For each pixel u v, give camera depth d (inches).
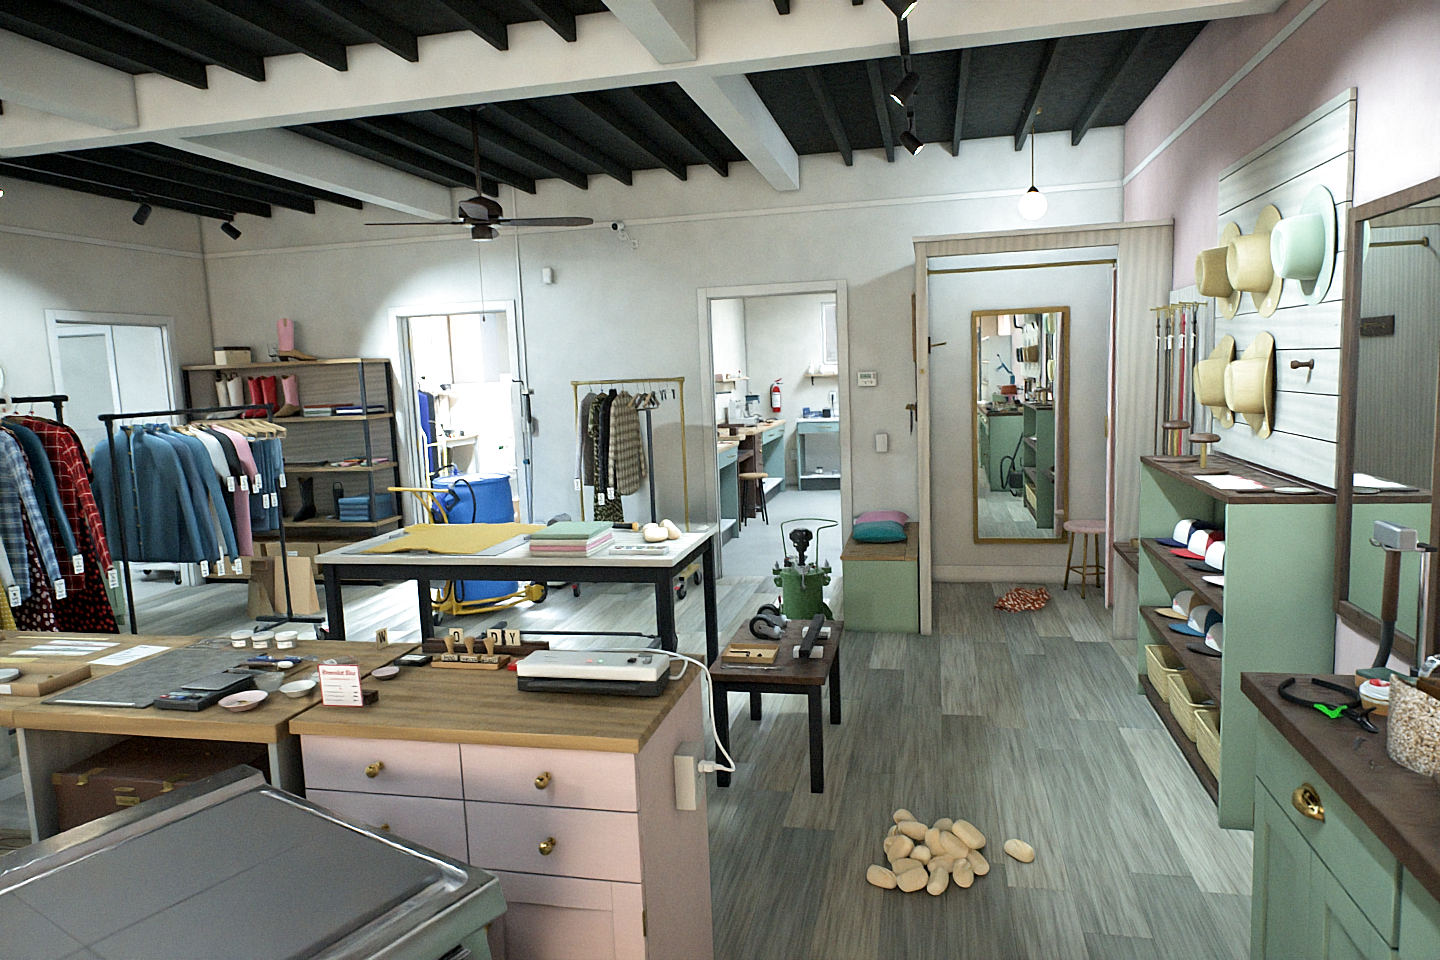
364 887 50.46
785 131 222.28
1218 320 153.47
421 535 157.85
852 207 246.80
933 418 249.32
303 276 286.49
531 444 263.65
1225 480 126.38
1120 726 151.31
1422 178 90.84
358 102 155.14
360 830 57.97
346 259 282.45
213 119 161.66
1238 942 95.19
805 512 383.93
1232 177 145.40
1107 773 134.61
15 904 50.19
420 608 172.40
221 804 61.25
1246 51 140.70
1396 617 82.26
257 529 206.46
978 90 194.77
